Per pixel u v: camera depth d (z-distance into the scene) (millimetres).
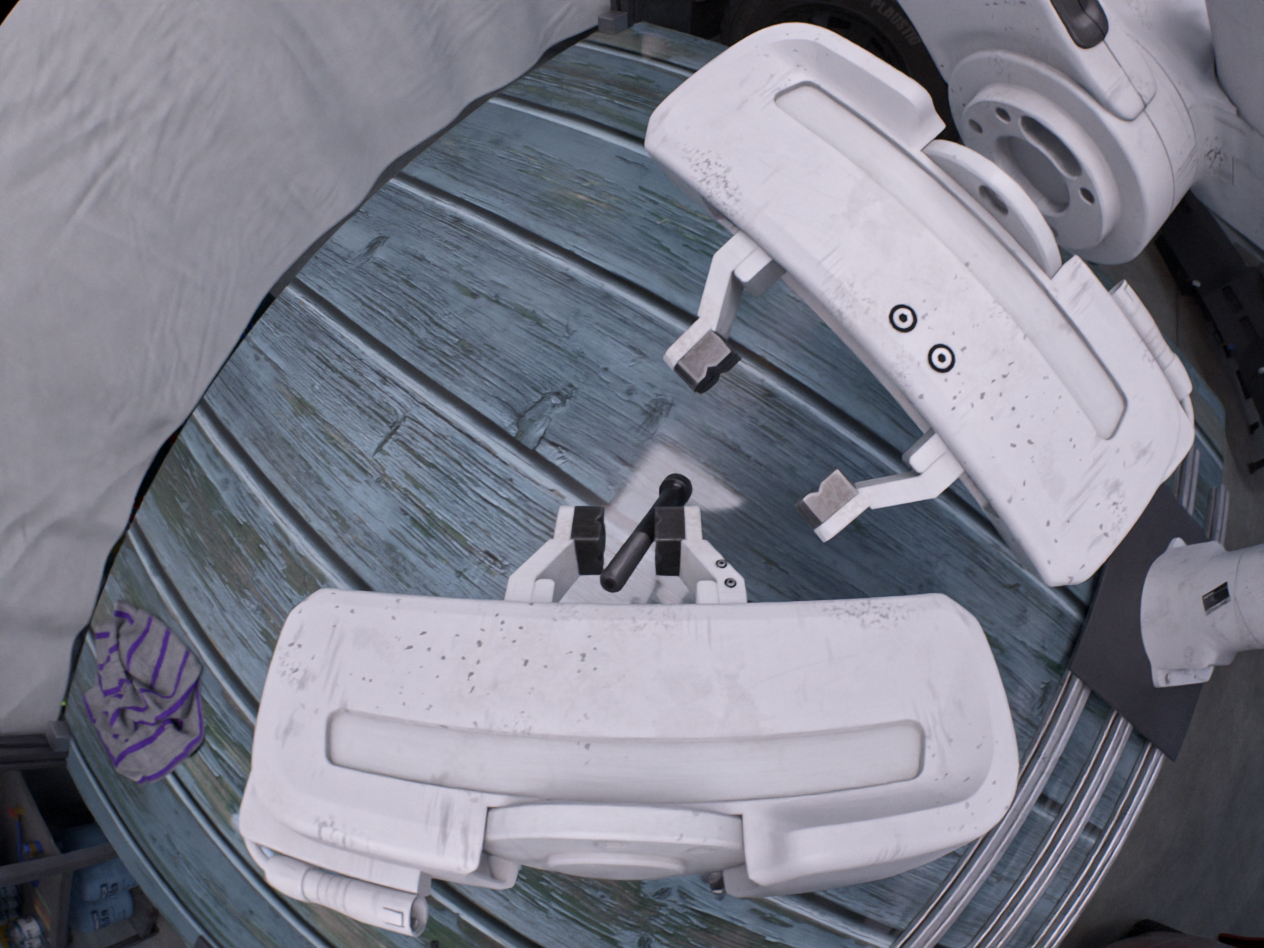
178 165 332
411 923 88
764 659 124
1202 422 510
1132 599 417
